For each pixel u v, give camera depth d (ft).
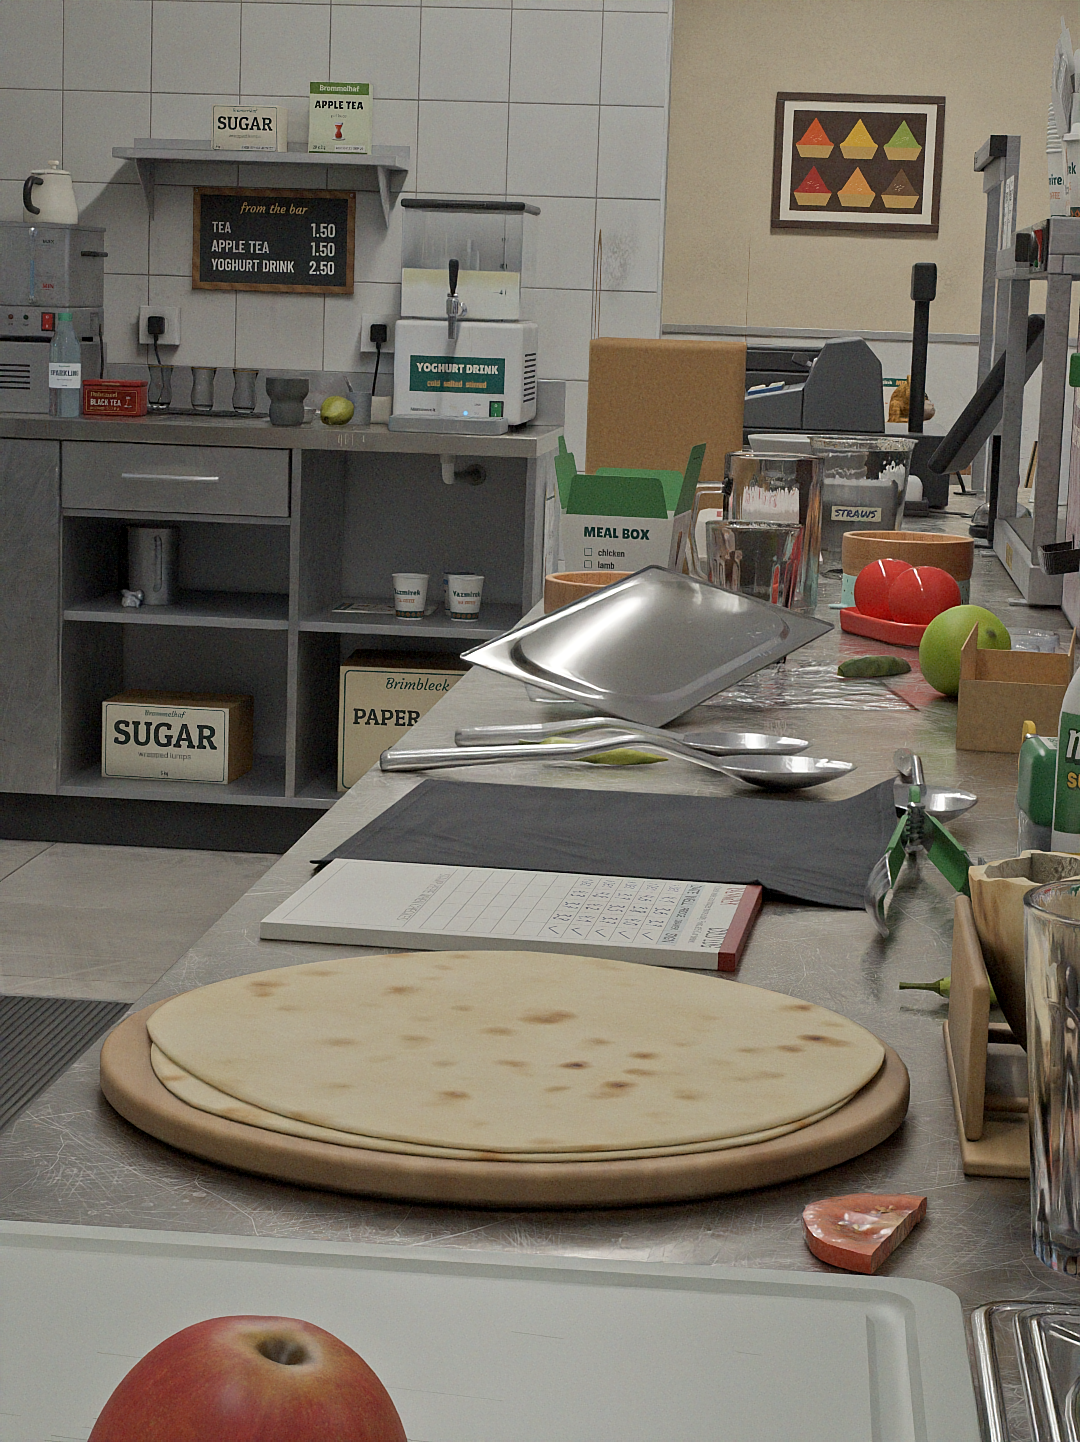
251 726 20.509
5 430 19.208
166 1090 3.172
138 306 20.978
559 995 3.607
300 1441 1.733
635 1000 3.595
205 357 20.983
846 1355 2.387
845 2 28.411
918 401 13.633
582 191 20.529
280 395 19.208
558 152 20.506
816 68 28.534
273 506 19.172
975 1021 3.149
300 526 19.255
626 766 5.756
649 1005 3.572
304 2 20.531
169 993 3.791
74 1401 2.233
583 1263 2.592
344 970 3.700
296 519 19.236
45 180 20.013
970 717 6.113
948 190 28.579
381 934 4.096
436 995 3.585
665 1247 2.843
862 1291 2.551
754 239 28.844
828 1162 3.082
